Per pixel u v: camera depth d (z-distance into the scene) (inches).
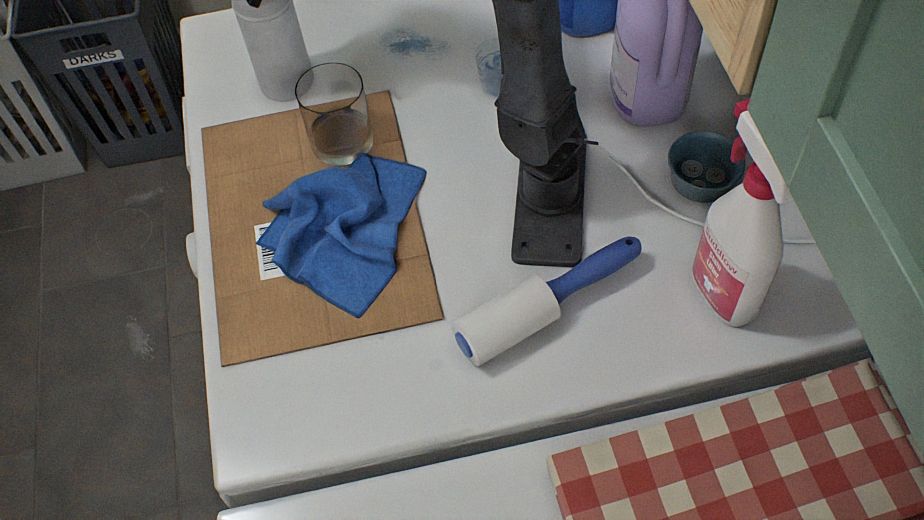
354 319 39.23
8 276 88.83
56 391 81.84
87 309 86.25
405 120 45.21
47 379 82.54
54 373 82.83
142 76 91.84
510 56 34.65
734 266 34.92
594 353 37.89
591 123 44.39
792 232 40.40
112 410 80.52
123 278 87.87
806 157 19.57
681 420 34.47
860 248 18.08
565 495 33.23
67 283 87.96
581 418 37.43
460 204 42.31
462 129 44.68
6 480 77.57
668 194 41.90
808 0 17.99
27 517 75.72
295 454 36.34
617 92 43.55
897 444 33.41
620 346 37.98
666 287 39.33
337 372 38.15
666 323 38.41
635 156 43.17
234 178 43.71
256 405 37.57
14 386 82.36
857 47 17.16
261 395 37.80
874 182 17.62
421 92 46.13
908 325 16.88
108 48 81.32
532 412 36.68
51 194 93.94
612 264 38.51
